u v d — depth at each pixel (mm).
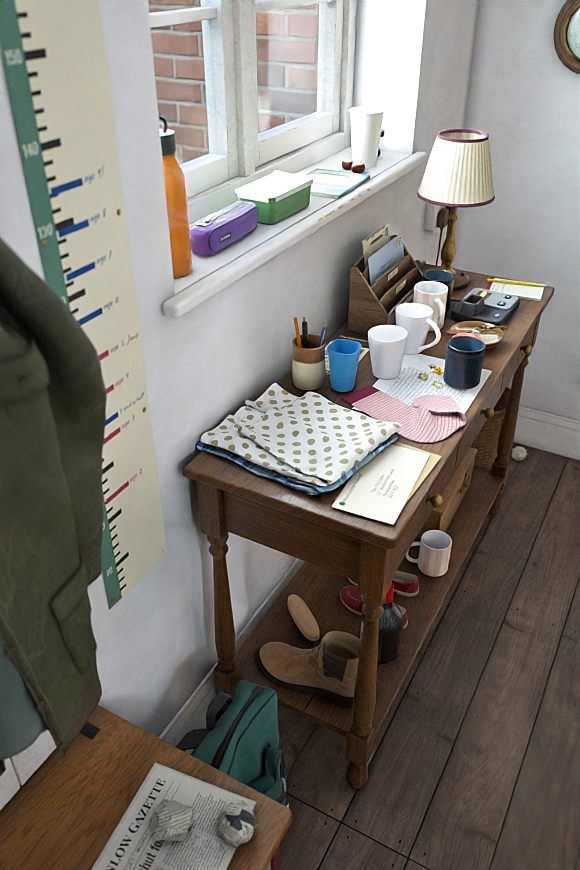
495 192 2423
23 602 933
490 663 1964
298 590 1962
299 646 1806
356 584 1968
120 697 1424
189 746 1420
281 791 1504
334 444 1367
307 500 1275
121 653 1384
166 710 1615
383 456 1375
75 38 898
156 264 1160
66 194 954
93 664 1135
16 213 892
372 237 1795
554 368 2623
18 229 902
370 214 1878
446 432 1441
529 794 1662
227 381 1460
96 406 984
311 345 1592
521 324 1857
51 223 944
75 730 1120
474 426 1657
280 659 1712
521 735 1785
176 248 1245
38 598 962
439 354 1724
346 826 1604
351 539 1288
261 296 1489
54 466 913
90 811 1165
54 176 928
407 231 2162
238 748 1433
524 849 1562
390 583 1331
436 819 1615
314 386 1578
